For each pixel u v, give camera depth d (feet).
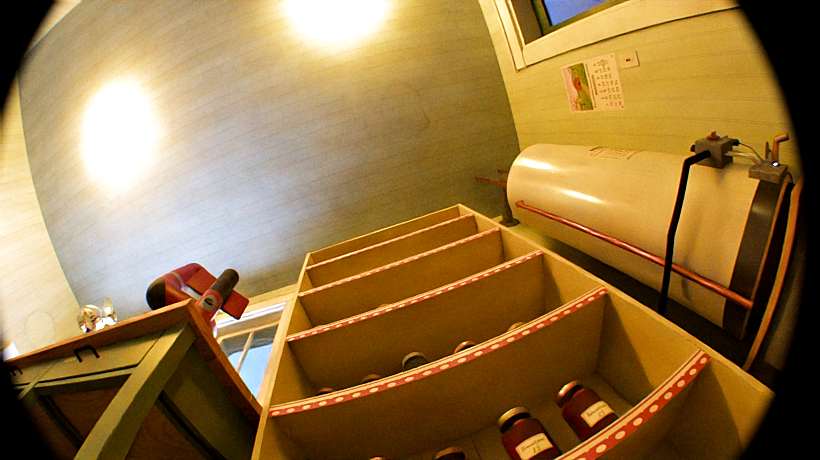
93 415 1.373
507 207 6.696
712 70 1.816
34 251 4.584
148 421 1.459
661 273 2.089
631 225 2.387
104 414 0.871
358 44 5.902
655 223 2.085
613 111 3.788
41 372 1.342
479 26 6.155
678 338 1.319
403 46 6.067
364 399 1.942
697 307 1.736
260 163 6.270
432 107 6.570
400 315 2.919
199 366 1.789
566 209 3.431
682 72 2.262
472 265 4.022
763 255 1.015
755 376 0.966
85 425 1.386
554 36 4.238
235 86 5.678
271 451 1.620
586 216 3.068
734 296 1.202
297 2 5.356
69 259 5.684
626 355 1.896
